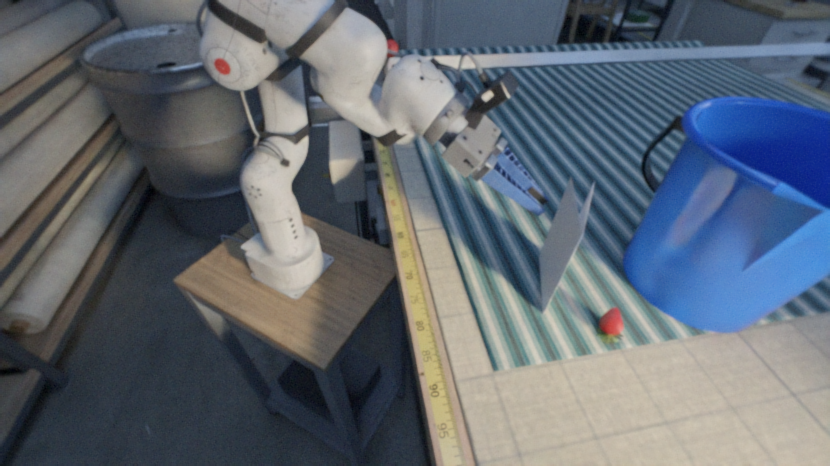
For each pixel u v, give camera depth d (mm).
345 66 433
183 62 1437
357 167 930
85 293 1489
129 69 1305
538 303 582
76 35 1636
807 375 507
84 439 1220
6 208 1216
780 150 549
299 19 406
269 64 487
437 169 845
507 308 573
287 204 634
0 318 1263
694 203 472
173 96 1390
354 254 825
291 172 631
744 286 474
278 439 1237
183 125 1473
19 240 1229
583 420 456
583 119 1048
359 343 1502
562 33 4767
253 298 732
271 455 1203
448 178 820
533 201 495
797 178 546
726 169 424
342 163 913
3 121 1217
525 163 873
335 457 1204
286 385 1121
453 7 2386
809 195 538
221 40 433
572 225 486
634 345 533
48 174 1400
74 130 1562
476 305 576
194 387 1354
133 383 1358
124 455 1190
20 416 1162
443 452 427
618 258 657
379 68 456
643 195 795
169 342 1481
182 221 1887
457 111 455
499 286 604
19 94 1289
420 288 598
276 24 409
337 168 921
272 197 604
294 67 570
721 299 502
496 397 474
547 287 565
